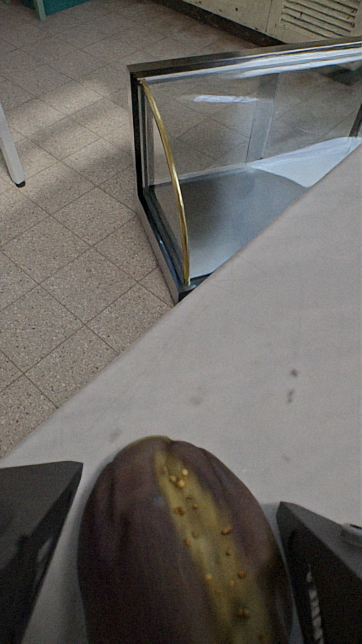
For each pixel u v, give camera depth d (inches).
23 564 2.47
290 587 3.76
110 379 5.45
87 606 3.58
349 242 6.98
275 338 5.89
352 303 6.28
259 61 42.81
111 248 52.03
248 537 3.81
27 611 2.98
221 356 5.70
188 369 5.57
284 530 4.17
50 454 4.89
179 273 45.25
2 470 3.50
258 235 7.03
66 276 49.35
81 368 42.87
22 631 2.82
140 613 3.37
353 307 6.24
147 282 49.31
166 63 40.55
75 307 46.98
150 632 3.29
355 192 7.69
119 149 63.09
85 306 47.10
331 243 6.95
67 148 62.75
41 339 44.55
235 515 3.93
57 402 40.77
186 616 3.31
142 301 47.78
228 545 3.80
